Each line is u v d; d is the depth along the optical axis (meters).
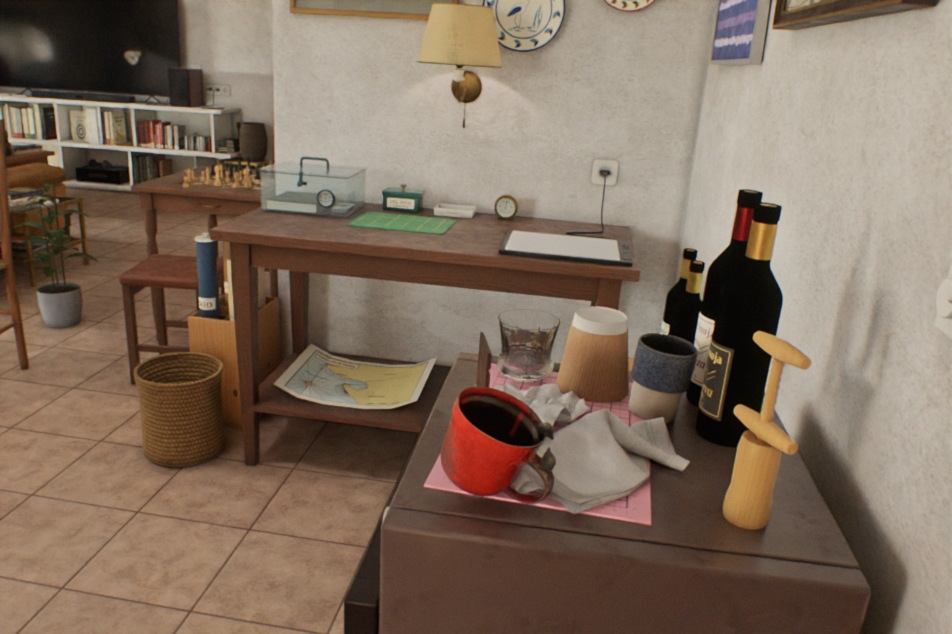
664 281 2.569
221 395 2.590
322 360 2.639
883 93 0.929
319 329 2.819
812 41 1.250
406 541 0.736
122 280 2.749
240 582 1.870
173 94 6.162
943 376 0.714
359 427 2.691
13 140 6.489
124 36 6.298
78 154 6.708
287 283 2.779
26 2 6.326
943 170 0.755
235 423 2.618
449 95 2.476
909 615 0.725
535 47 2.366
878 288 0.888
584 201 2.523
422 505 0.770
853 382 0.934
